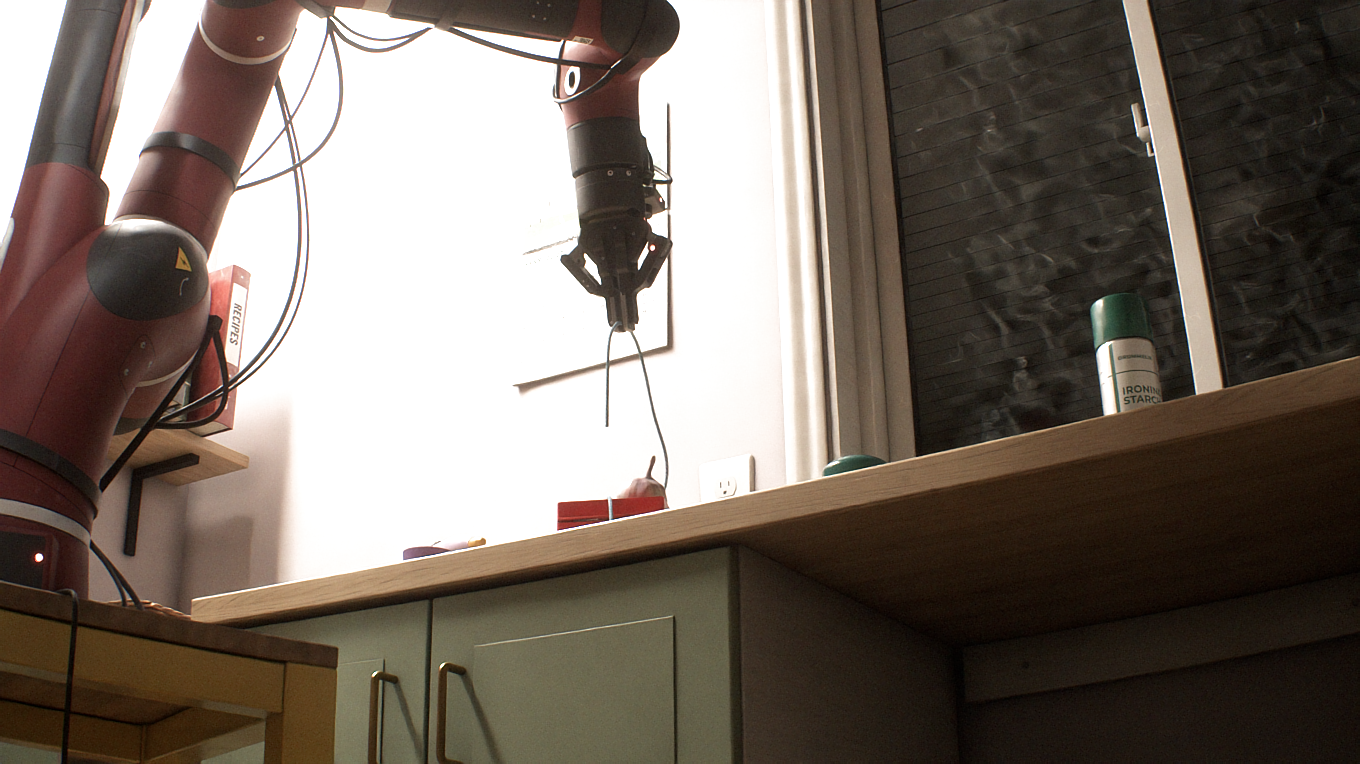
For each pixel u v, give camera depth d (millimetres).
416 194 2595
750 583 1346
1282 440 1137
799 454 1981
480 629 1446
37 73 2517
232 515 2565
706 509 1343
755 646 1328
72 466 1033
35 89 2507
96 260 1089
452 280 2469
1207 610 1611
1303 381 1089
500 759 1377
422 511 2323
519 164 2482
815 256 2090
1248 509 1300
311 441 2518
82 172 1142
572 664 1372
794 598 1417
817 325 2046
